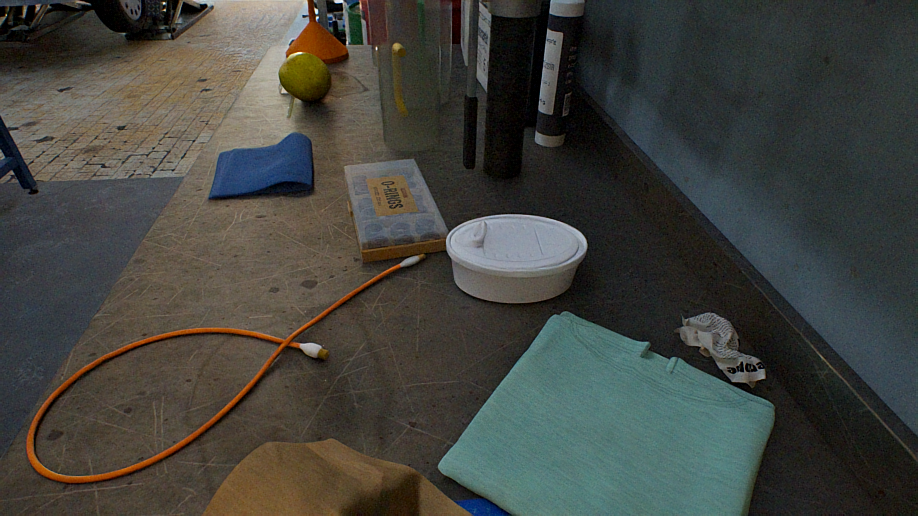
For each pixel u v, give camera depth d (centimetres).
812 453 42.8
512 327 54.1
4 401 152.0
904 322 38.0
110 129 313.5
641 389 46.5
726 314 56.2
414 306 56.4
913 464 36.1
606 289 59.5
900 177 37.7
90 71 402.3
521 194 77.2
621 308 56.9
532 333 53.5
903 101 37.1
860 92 40.5
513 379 46.5
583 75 99.0
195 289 57.9
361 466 36.2
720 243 57.1
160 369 48.5
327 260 62.8
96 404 45.1
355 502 30.3
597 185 80.0
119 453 41.4
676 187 67.5
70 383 46.6
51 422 43.6
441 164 84.7
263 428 43.6
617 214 73.1
